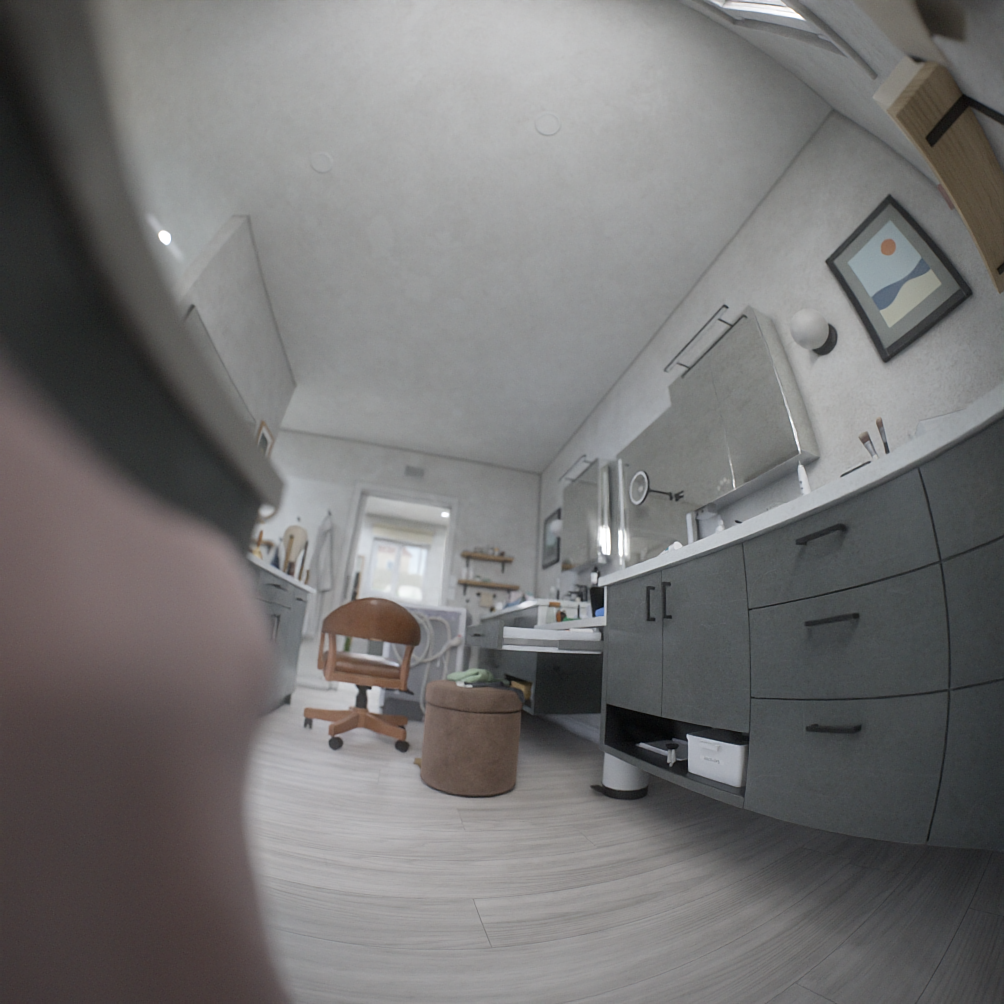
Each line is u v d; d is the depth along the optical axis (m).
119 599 0.055
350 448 4.016
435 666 2.626
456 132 1.286
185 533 0.112
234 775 0.090
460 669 2.621
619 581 1.352
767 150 1.105
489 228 1.783
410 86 1.059
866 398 0.918
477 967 0.344
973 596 0.277
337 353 2.762
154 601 0.072
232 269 1.638
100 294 0.081
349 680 1.779
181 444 0.166
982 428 0.287
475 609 3.771
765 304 1.400
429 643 2.623
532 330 2.482
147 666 0.056
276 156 1.284
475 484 4.257
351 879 0.574
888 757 0.334
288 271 2.003
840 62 0.286
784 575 0.679
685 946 0.352
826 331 1.004
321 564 3.355
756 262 1.443
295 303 2.262
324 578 3.410
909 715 0.329
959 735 0.223
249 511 0.271
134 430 0.124
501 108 1.173
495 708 1.361
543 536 3.982
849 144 0.754
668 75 0.918
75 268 0.062
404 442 4.058
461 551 3.948
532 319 2.389
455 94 1.109
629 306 2.197
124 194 0.064
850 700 0.453
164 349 0.124
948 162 0.171
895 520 0.448
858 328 0.934
